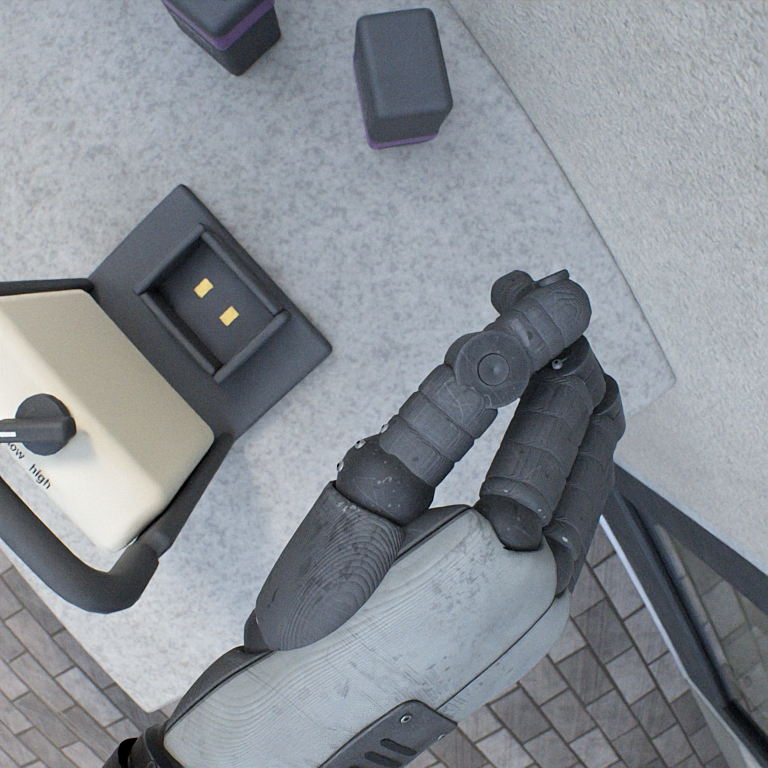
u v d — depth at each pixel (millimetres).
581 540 144
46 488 268
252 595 485
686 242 340
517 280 175
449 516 126
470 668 125
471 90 424
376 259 443
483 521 122
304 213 433
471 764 1495
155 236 412
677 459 598
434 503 481
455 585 118
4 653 1335
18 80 393
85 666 1355
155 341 426
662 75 257
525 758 1506
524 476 127
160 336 425
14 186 409
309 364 437
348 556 122
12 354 256
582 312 129
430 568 120
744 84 209
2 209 411
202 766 115
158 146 414
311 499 473
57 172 411
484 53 421
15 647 1334
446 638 117
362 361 456
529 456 130
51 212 416
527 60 373
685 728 1545
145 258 414
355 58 373
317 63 412
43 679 1356
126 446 280
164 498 281
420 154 431
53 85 397
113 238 424
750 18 180
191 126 414
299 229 435
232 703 118
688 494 626
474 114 428
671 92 260
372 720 118
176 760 119
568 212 446
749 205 259
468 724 1461
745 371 360
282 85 413
